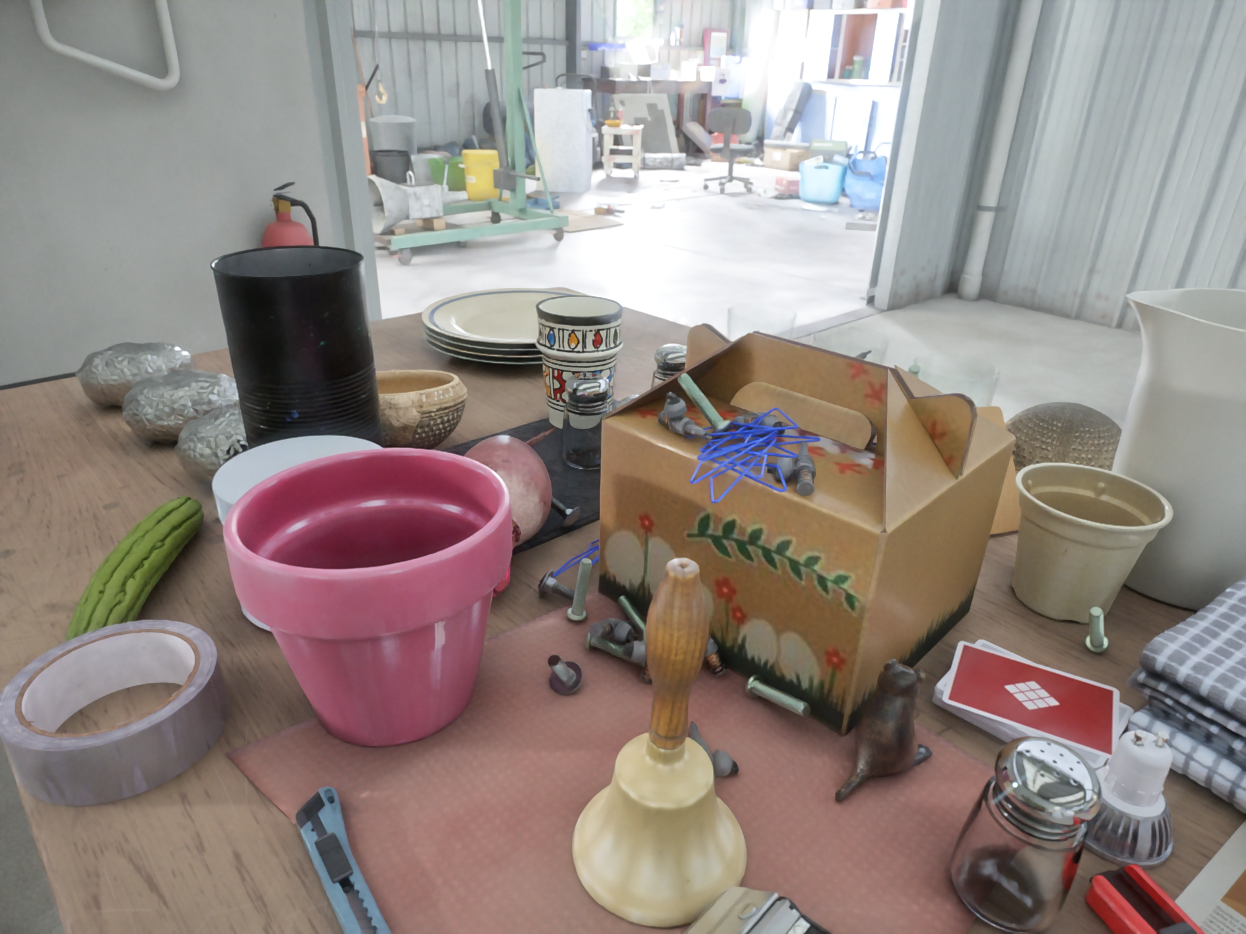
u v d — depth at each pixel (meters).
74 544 0.613
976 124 4.048
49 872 0.372
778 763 0.439
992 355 3.499
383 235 4.875
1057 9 3.745
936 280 4.334
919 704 0.484
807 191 7.166
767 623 0.470
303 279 0.541
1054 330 3.863
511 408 0.873
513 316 1.082
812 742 0.453
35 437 0.777
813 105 10.222
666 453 0.484
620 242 5.433
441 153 7.924
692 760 0.363
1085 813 0.322
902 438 0.439
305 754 0.435
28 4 1.446
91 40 1.579
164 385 0.752
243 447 0.676
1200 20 3.384
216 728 0.442
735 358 0.531
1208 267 3.607
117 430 0.796
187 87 1.713
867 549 0.407
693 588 0.316
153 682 0.482
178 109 1.715
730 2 11.110
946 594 0.512
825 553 0.426
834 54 10.304
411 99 8.613
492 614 0.551
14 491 0.683
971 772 0.436
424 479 0.490
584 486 0.714
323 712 0.434
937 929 0.356
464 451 0.770
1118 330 3.892
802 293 4.356
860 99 9.718
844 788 0.418
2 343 1.652
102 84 1.614
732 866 0.372
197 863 0.377
